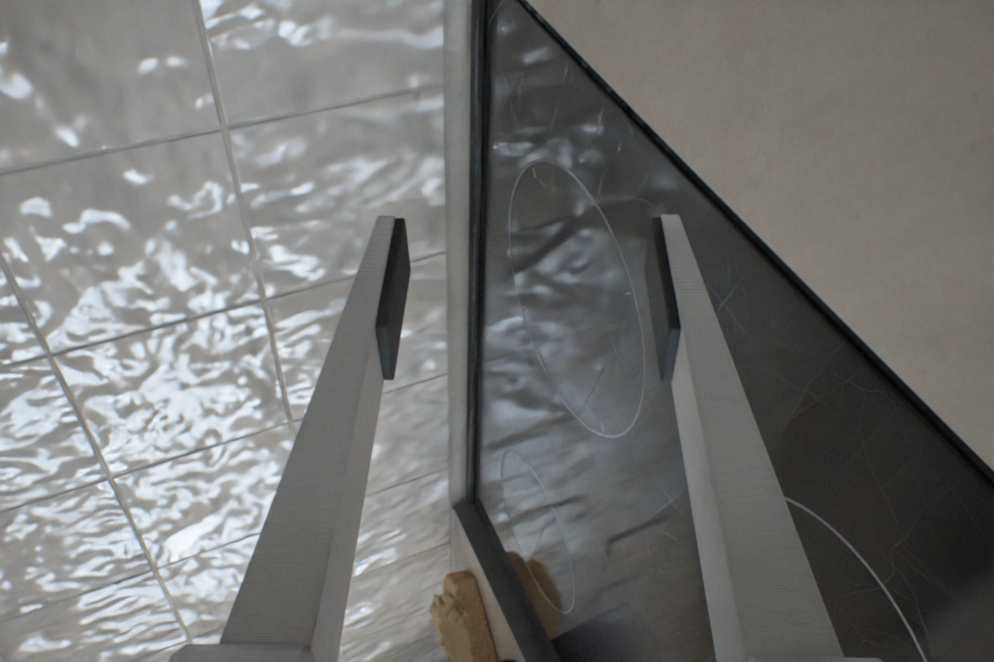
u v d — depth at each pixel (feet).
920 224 0.856
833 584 1.242
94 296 1.996
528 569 2.702
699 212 1.289
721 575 0.390
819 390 1.148
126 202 1.868
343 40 1.814
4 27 1.550
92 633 2.869
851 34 0.870
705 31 1.079
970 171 0.788
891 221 0.888
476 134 2.031
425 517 3.214
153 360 2.191
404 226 0.570
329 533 0.395
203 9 1.662
